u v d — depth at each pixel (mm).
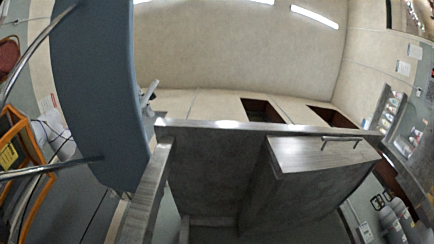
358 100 1931
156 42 2132
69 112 314
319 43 2119
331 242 482
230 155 402
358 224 520
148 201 197
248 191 471
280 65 2423
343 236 489
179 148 385
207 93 2406
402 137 870
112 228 509
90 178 770
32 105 626
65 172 723
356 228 492
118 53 248
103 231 491
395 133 1077
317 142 344
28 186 371
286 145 326
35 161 367
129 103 317
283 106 2184
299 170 256
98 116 331
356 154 299
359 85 1862
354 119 2061
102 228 505
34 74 571
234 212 610
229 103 2080
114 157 419
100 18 191
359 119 1925
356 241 379
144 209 183
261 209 343
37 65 581
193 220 606
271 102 2284
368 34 1304
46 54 673
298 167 263
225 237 590
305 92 2709
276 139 346
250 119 2563
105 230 502
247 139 373
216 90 2586
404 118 891
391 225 304
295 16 1880
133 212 174
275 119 2034
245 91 2676
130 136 371
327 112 2503
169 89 2520
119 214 596
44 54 640
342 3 1504
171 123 354
